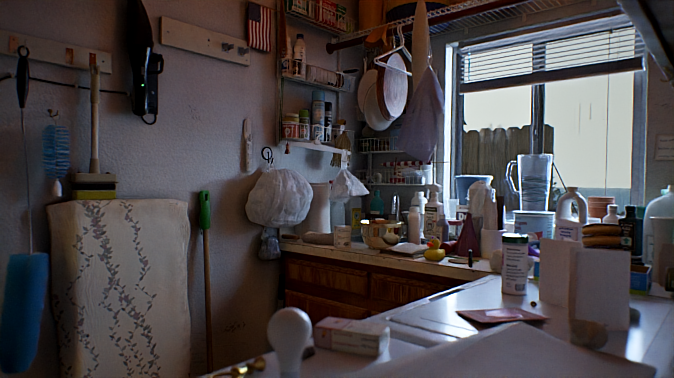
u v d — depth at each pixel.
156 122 1.702
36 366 1.427
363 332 0.734
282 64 2.100
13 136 1.368
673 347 0.782
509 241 1.132
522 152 4.473
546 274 1.070
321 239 2.022
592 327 0.749
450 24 2.284
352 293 1.841
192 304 1.833
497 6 1.786
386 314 0.962
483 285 1.248
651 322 0.921
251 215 1.956
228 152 1.945
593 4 1.852
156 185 1.708
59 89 1.458
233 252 1.977
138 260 1.587
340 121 2.388
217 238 1.914
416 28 1.975
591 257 0.864
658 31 0.685
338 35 2.429
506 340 0.727
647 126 1.735
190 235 1.819
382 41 2.135
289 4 2.072
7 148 1.358
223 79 1.918
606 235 1.328
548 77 1.990
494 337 0.731
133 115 1.637
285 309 0.607
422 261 1.629
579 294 0.865
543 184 1.852
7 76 1.348
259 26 2.019
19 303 1.277
